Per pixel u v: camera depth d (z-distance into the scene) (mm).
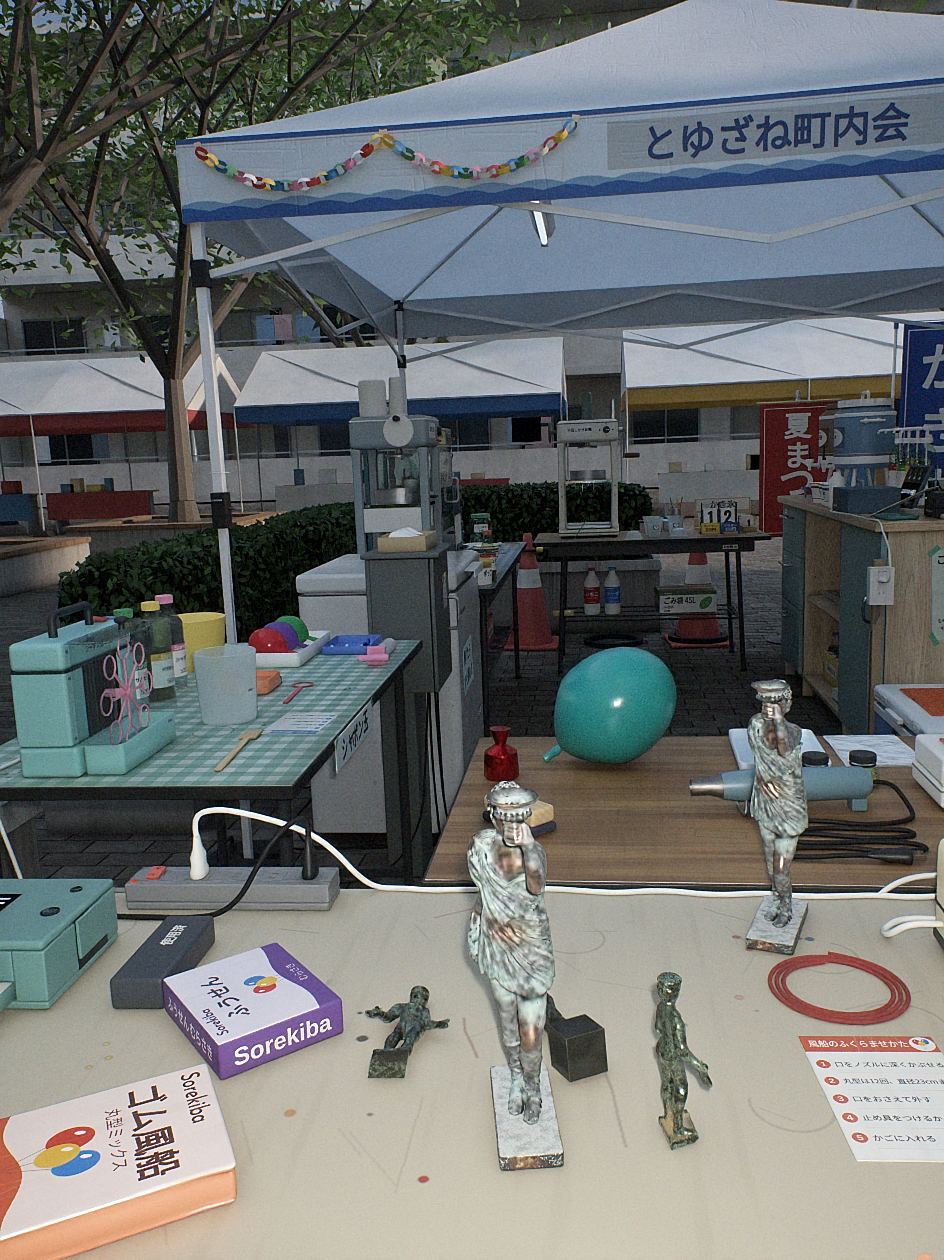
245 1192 707
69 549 10810
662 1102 783
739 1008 907
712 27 3613
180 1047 881
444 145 2663
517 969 739
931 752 1386
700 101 2580
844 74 2839
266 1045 849
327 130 2689
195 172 2744
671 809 1398
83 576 3356
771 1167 712
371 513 3793
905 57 2970
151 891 1145
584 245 5179
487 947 750
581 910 1105
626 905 1113
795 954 997
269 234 3504
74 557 10909
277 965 946
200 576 3595
